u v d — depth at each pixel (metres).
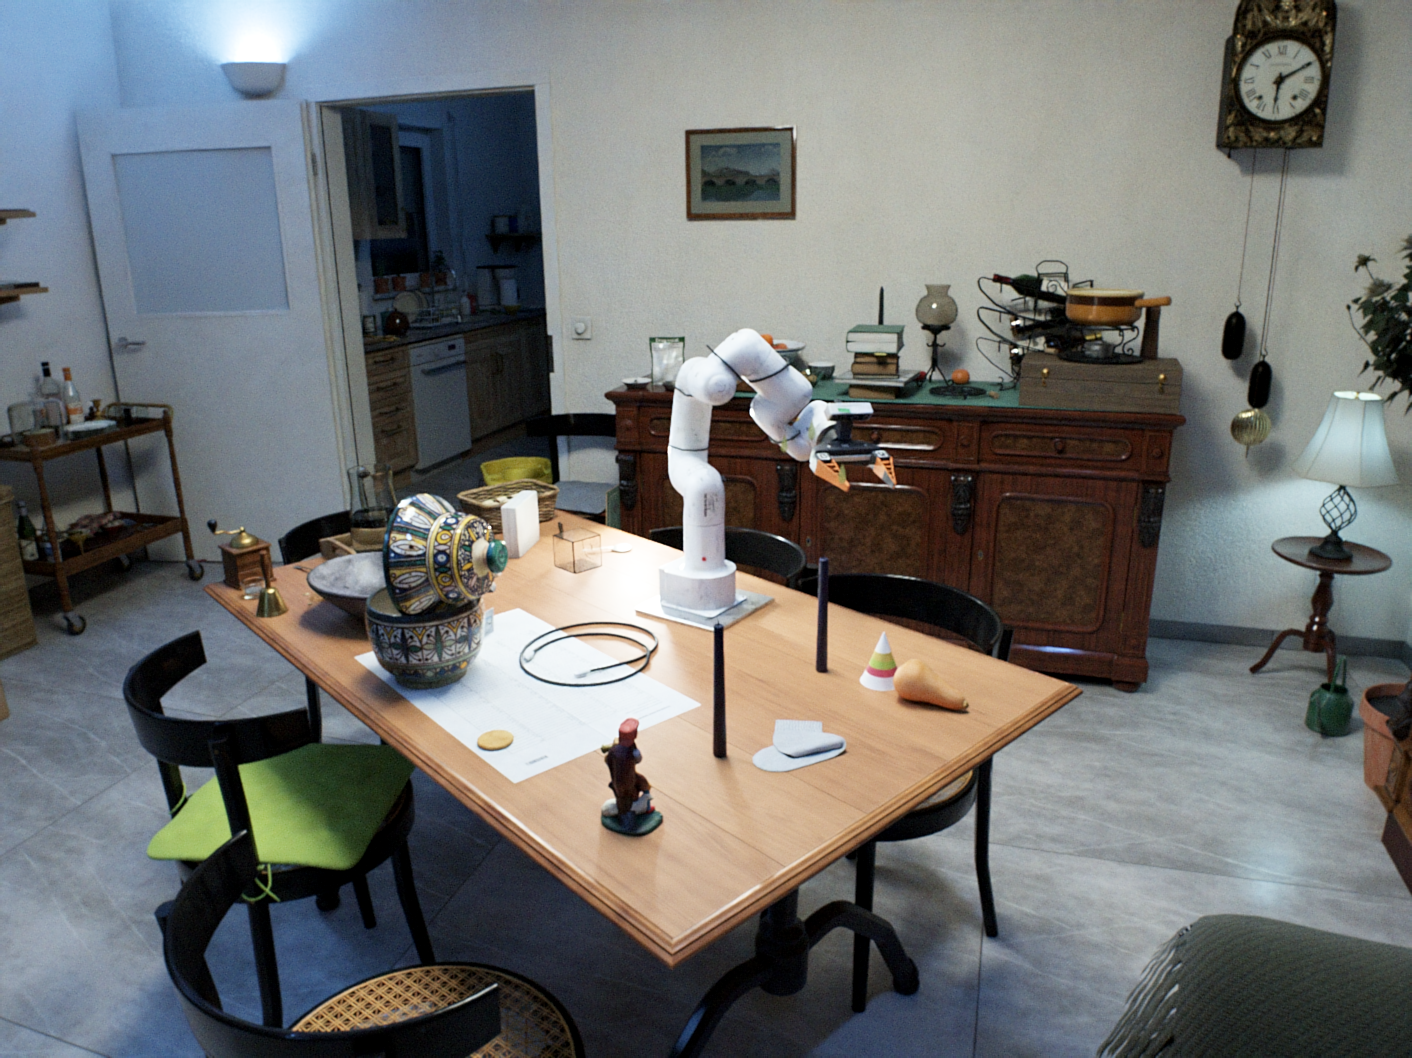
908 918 2.187
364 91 3.933
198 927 1.134
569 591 2.083
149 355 4.320
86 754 2.894
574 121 3.735
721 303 3.773
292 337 4.266
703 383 1.828
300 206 4.099
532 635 1.861
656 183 3.713
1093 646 3.219
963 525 3.195
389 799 1.819
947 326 3.419
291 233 4.134
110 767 2.823
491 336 6.589
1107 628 3.189
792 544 2.342
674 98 3.603
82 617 3.778
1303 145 2.922
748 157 3.573
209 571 4.480
